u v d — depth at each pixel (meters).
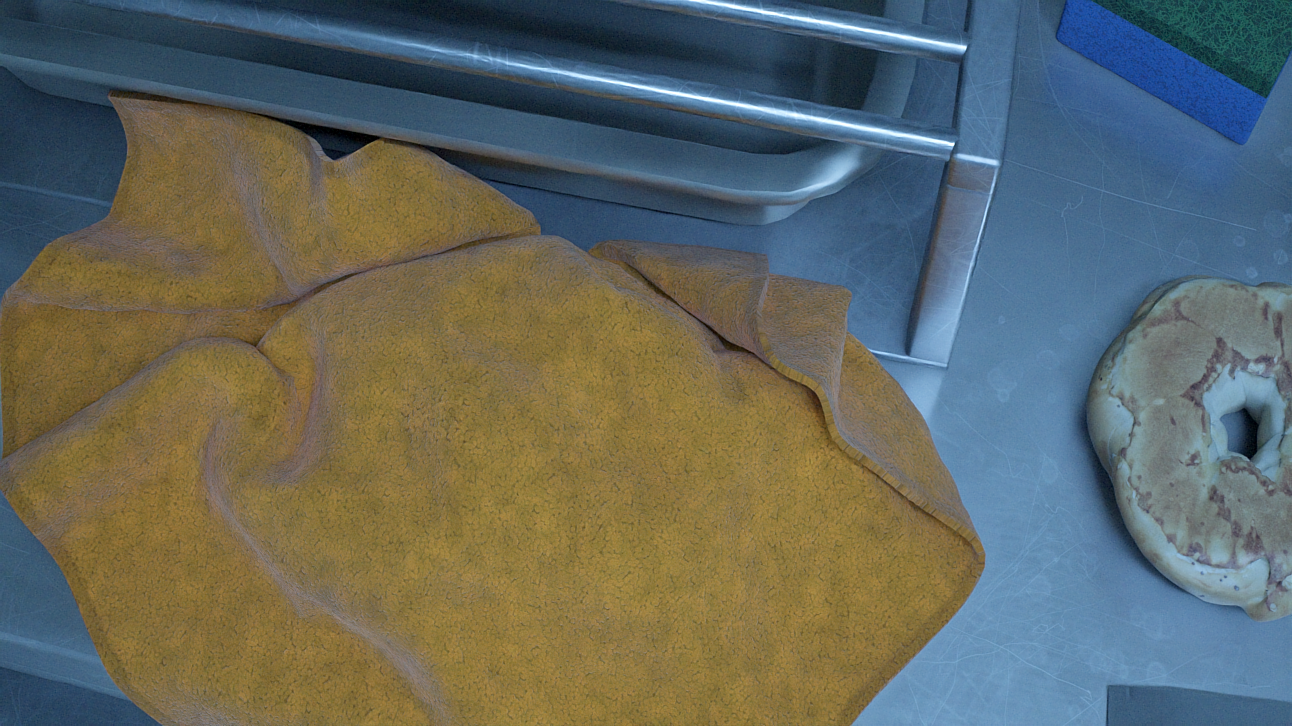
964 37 0.466
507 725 0.496
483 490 0.489
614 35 0.590
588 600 0.493
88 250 0.543
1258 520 0.496
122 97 0.555
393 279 0.521
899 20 0.469
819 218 0.565
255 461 0.508
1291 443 0.507
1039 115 0.583
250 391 0.515
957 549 0.520
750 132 0.575
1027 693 0.507
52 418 0.543
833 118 0.457
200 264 0.551
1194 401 0.511
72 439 0.509
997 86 0.460
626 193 0.549
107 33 0.594
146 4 0.476
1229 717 0.494
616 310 0.502
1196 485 0.501
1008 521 0.528
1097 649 0.512
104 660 0.513
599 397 0.505
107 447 0.510
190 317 0.554
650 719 0.500
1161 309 0.523
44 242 0.570
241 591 0.520
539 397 0.499
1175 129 0.580
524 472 0.490
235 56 0.589
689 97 0.461
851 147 0.500
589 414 0.502
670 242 0.563
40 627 0.519
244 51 0.590
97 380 0.547
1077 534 0.526
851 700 0.504
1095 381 0.520
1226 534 0.495
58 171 0.576
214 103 0.513
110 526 0.525
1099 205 0.569
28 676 0.613
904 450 0.516
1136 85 0.587
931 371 0.547
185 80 0.512
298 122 0.550
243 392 0.515
